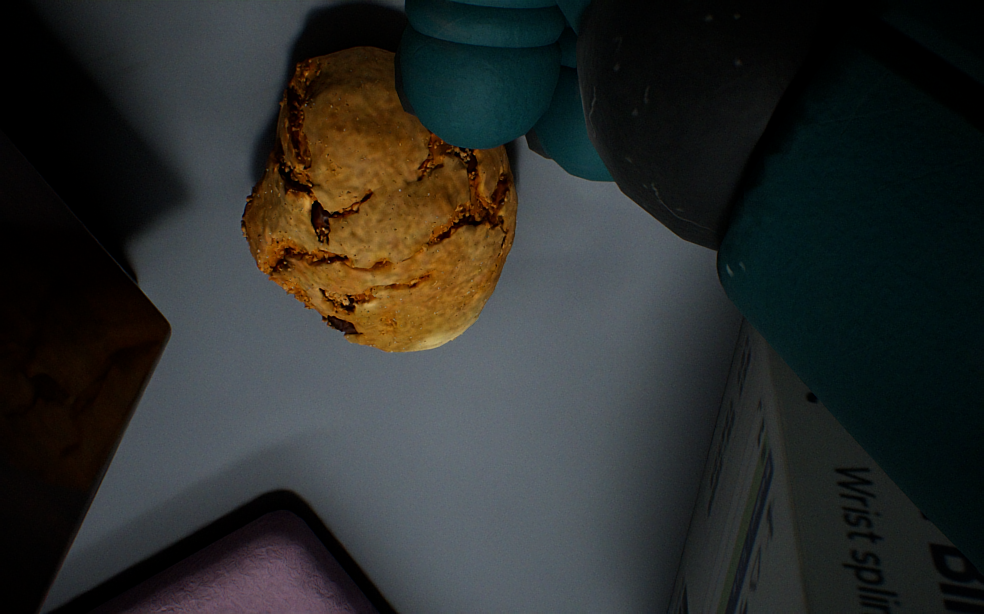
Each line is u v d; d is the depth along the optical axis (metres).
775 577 0.307
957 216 0.082
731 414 0.373
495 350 0.384
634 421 0.390
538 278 0.377
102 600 0.415
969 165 0.082
